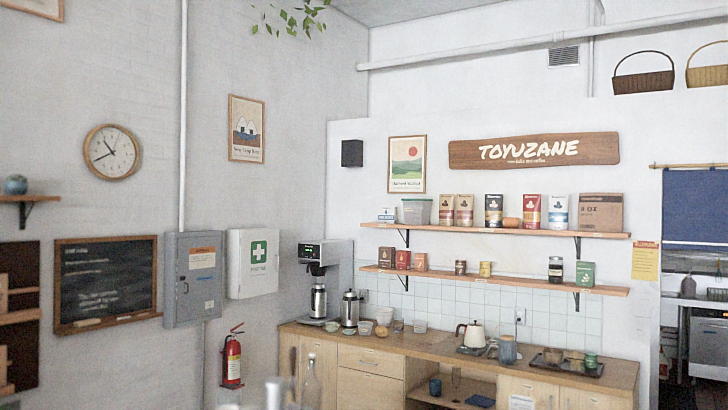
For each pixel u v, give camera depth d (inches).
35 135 92.90
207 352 128.10
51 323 95.87
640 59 143.90
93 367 102.97
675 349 230.39
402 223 154.22
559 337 130.12
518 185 136.01
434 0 164.79
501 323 138.14
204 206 126.46
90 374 102.47
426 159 150.47
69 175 98.23
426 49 179.47
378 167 159.28
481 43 168.76
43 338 94.70
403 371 128.75
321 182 167.92
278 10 148.47
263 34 143.30
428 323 149.73
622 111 122.74
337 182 167.66
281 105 150.33
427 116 150.33
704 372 204.35
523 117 135.35
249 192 139.70
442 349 128.02
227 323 133.67
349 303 145.79
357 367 136.13
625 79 123.01
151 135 113.38
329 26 170.21
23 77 91.03
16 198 84.79
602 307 124.97
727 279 218.55
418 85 181.10
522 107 135.50
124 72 107.59
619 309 122.97
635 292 121.15
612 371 112.94
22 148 91.10
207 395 128.35
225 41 131.36
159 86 114.90
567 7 154.38
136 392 111.33
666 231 116.23
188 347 123.05
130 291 109.33
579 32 144.13
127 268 108.64
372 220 160.39
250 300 140.77
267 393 66.12
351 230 164.65
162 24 115.28
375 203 159.82
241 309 137.90
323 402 142.15
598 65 149.72
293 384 69.95
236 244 130.80
